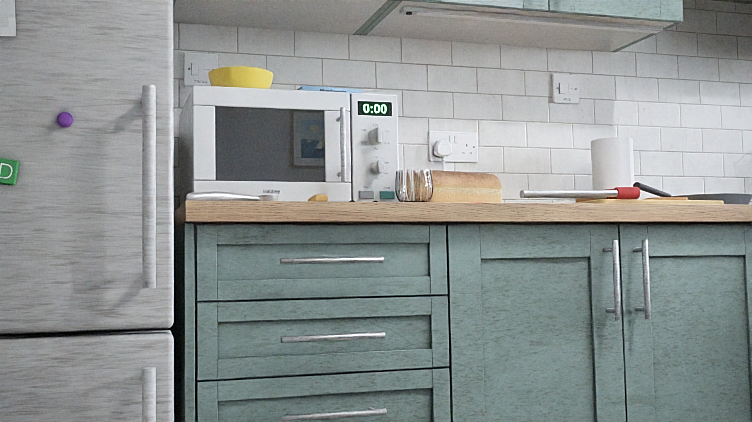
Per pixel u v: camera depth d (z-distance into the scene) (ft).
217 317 5.256
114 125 4.888
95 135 4.853
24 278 4.685
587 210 5.972
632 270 6.157
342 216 5.438
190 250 5.236
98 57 4.890
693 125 8.742
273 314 5.359
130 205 4.881
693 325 6.306
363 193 6.209
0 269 4.652
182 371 5.329
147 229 4.707
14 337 4.842
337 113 6.210
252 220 5.265
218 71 6.379
